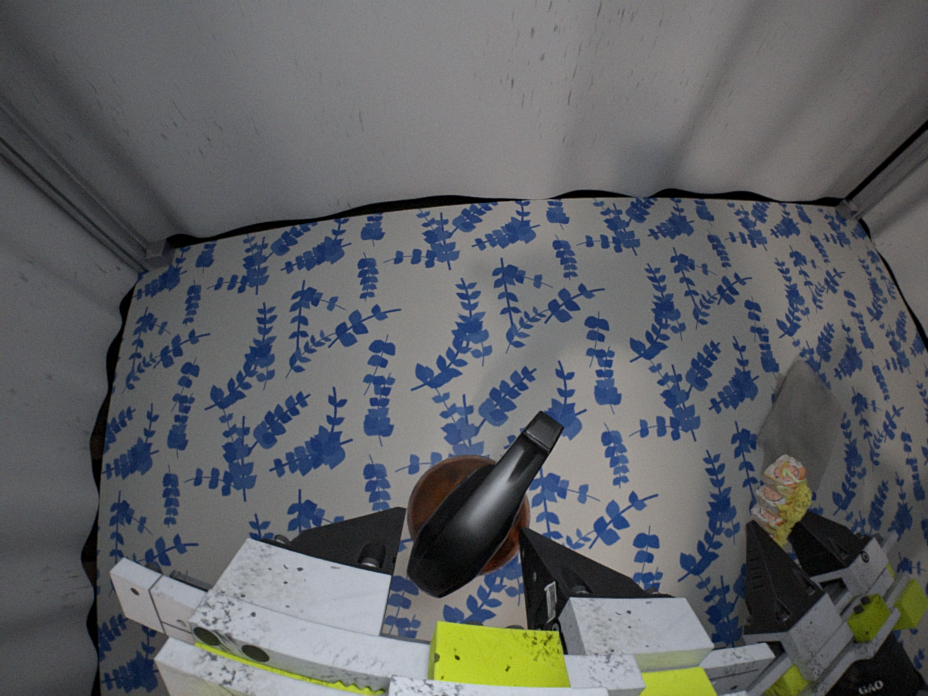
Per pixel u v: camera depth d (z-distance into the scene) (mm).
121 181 334
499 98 336
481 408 365
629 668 72
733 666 82
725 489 336
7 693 144
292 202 420
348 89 307
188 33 217
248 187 389
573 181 464
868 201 468
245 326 389
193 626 59
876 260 480
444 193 467
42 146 229
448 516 150
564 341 395
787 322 418
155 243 401
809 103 345
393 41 272
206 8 202
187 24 210
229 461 331
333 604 77
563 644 91
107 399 761
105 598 259
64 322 301
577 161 429
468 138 385
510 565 308
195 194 370
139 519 298
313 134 342
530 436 144
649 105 356
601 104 354
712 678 83
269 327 389
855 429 361
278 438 344
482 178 439
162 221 411
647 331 404
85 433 318
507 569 307
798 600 151
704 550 312
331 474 334
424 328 395
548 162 414
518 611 291
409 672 64
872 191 460
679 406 371
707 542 315
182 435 337
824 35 254
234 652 61
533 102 340
